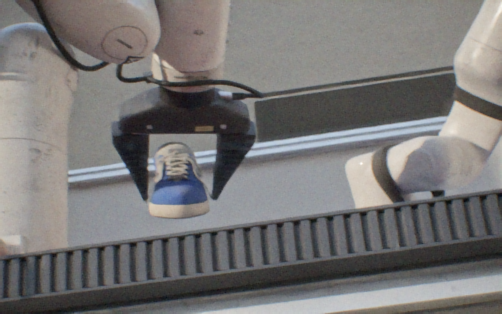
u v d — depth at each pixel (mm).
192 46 1181
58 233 1011
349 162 1453
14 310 896
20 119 1046
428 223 849
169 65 1202
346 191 2199
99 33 1096
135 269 878
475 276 874
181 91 1218
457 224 845
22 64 1073
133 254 885
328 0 2671
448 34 2561
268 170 2256
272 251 861
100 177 2284
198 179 1364
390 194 1413
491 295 856
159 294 885
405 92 2501
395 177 1404
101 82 2663
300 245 863
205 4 1151
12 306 888
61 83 1093
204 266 865
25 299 877
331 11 2653
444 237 841
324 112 2511
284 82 2571
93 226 2262
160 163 1391
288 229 868
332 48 2597
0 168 1017
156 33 1121
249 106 2554
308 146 2233
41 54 1086
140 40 1111
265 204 2217
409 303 862
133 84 2643
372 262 856
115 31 1098
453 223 849
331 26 2630
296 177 2236
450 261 873
